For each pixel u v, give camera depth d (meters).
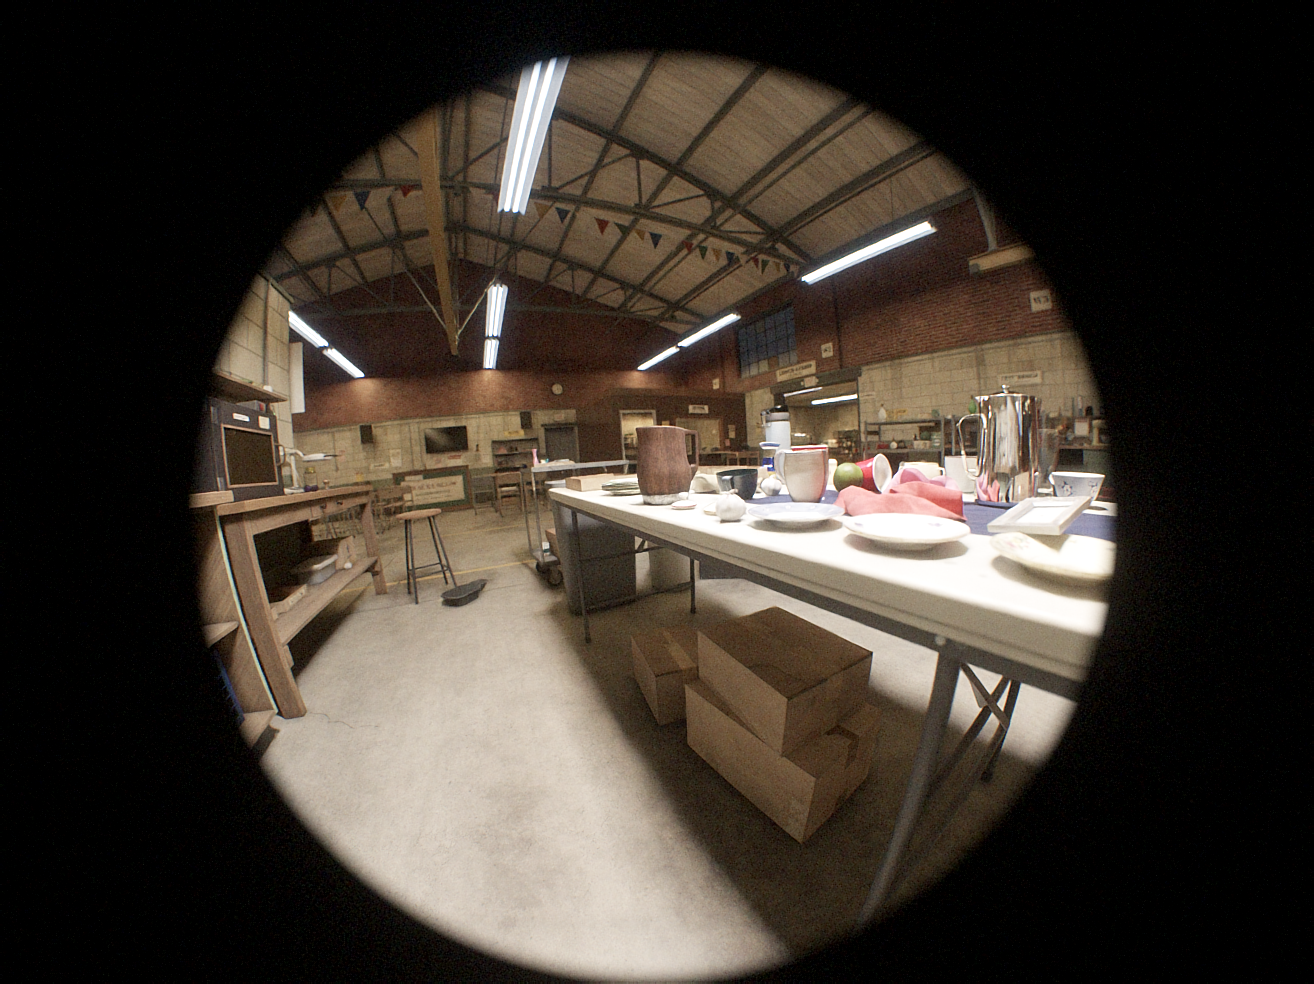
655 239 5.031
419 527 5.855
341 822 0.618
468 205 6.507
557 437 11.132
